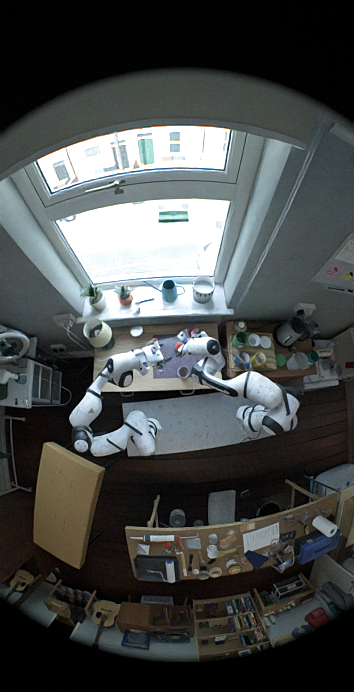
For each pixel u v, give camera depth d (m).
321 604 0.710
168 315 1.229
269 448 1.908
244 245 0.795
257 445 1.917
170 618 0.983
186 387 1.309
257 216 0.599
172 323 1.450
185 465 1.869
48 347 1.741
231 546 1.039
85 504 1.083
